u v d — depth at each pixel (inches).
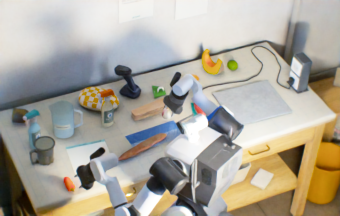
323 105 165.75
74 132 155.55
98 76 167.76
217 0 169.34
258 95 166.68
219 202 137.29
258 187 179.46
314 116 162.77
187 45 174.06
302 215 187.57
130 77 162.76
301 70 164.92
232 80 171.13
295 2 180.05
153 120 159.48
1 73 155.18
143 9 161.11
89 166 133.59
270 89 168.49
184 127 126.87
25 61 155.99
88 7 154.47
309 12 182.60
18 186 171.69
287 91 168.95
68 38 157.22
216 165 125.48
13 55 153.65
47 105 161.69
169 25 167.62
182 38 171.93
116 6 157.55
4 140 153.15
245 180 181.33
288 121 161.14
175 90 147.89
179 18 167.39
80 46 160.02
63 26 154.68
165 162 125.32
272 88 168.79
